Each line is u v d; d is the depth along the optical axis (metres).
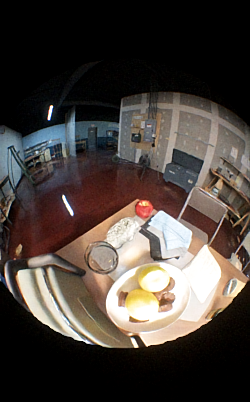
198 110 0.884
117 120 6.899
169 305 0.094
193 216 1.406
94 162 3.364
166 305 0.097
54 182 2.067
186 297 0.105
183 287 0.138
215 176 1.561
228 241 0.860
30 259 0.065
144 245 0.285
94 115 5.158
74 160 3.791
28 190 1.746
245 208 0.856
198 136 1.438
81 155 4.663
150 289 0.114
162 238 0.282
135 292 0.124
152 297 0.103
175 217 1.378
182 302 0.098
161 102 1.439
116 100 3.512
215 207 0.522
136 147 3.117
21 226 0.876
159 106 1.591
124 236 0.238
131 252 0.265
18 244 0.617
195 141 1.592
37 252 0.695
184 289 0.131
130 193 1.806
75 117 4.259
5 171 0.931
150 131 2.277
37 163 4.260
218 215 0.511
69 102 1.739
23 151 2.727
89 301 0.103
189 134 1.602
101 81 1.062
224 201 1.319
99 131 6.595
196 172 1.974
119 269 0.220
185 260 0.231
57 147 4.900
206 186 1.938
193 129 1.420
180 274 0.165
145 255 0.257
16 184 1.929
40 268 0.071
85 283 0.173
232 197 1.291
